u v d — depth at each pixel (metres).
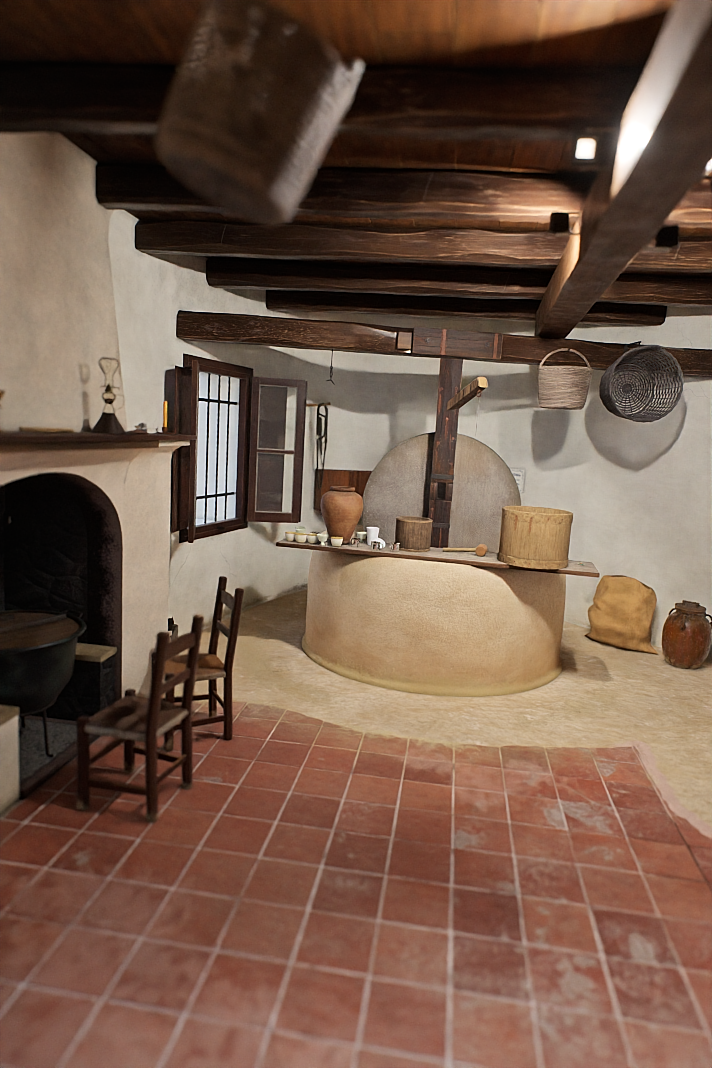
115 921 2.306
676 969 2.241
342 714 4.089
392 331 4.992
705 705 4.584
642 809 3.222
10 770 2.934
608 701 4.554
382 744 3.732
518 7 1.943
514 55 2.185
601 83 2.210
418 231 4.022
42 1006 1.959
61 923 2.282
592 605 5.924
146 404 4.524
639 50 2.116
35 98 2.414
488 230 3.975
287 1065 1.822
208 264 5.126
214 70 1.445
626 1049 1.932
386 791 3.246
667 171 1.959
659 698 4.664
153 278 4.471
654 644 5.916
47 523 3.770
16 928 2.248
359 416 7.225
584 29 2.026
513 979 2.159
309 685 4.520
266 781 3.271
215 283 5.165
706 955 2.312
